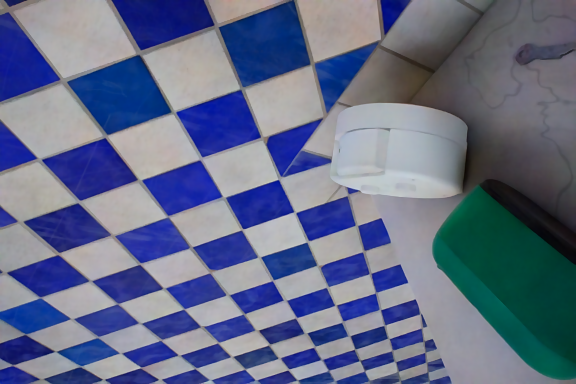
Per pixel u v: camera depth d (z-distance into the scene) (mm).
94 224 412
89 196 387
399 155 279
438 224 336
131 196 397
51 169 359
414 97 381
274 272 528
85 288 475
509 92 309
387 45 342
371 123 289
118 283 481
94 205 396
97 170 369
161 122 349
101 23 287
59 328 518
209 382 709
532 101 294
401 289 623
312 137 393
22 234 403
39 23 280
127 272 471
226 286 528
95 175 372
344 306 622
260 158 397
